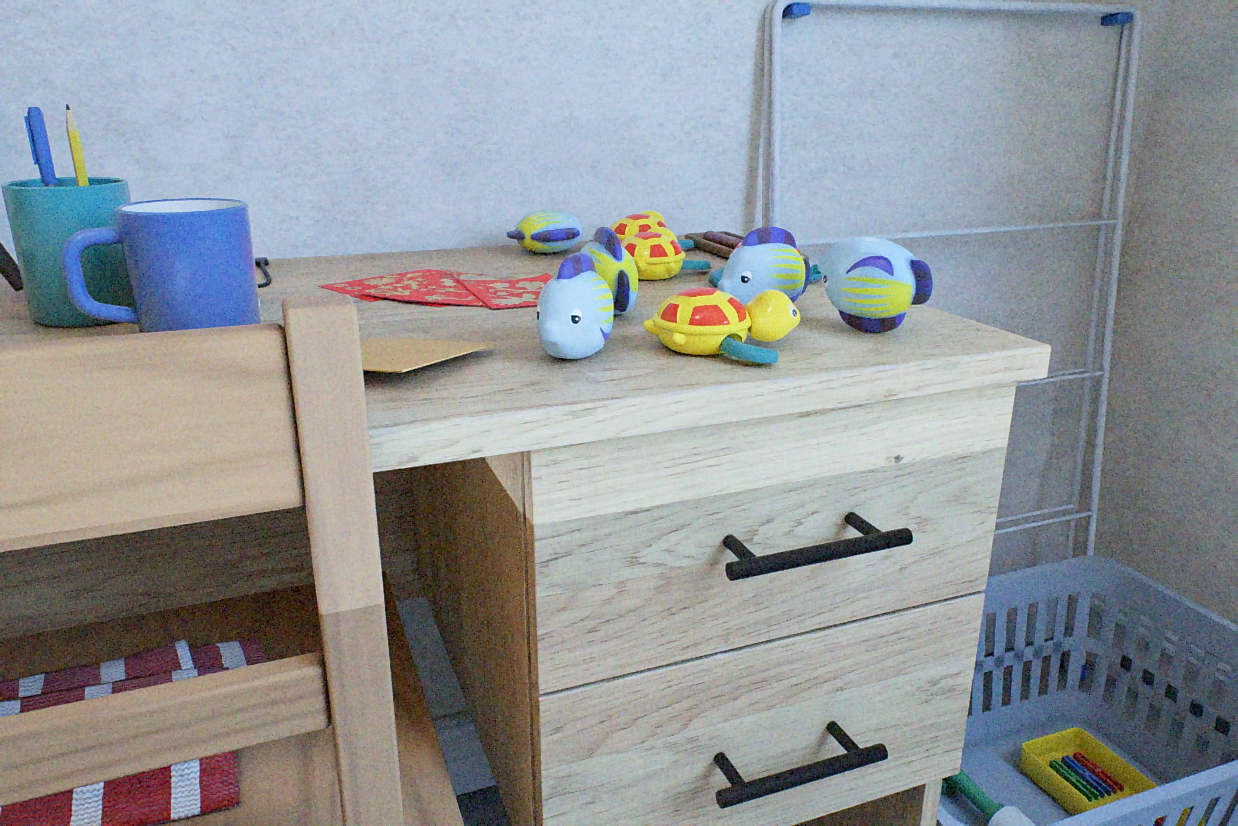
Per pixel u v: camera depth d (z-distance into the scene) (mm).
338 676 483
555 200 1073
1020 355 648
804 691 693
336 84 950
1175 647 1416
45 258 669
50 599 959
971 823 1217
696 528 609
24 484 404
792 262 723
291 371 428
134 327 692
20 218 663
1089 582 1375
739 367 602
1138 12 1264
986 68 1235
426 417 511
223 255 621
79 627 843
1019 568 1567
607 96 1058
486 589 716
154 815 623
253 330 422
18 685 730
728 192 1151
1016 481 1500
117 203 687
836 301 682
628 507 585
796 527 641
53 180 676
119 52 875
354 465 451
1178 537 1399
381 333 680
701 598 629
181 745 468
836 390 598
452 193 1027
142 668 751
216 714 470
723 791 640
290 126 947
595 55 1038
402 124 986
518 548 599
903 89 1198
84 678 741
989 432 680
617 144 1079
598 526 581
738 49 1098
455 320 718
